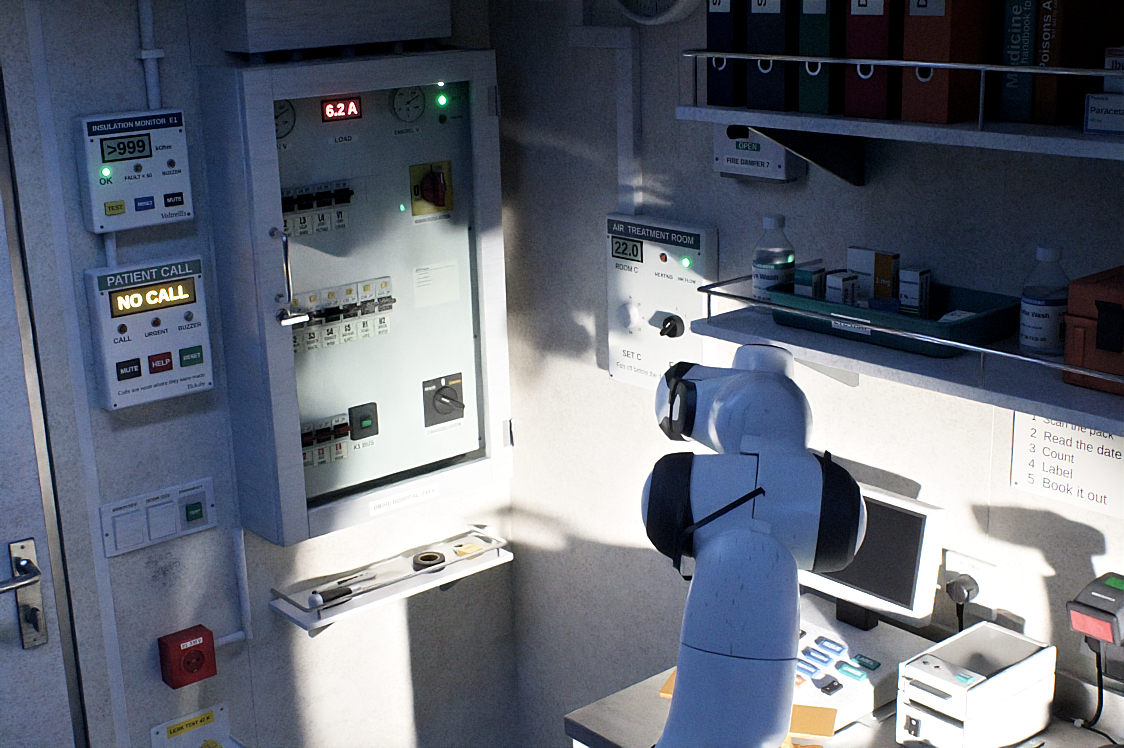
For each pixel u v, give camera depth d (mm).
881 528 2177
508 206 2864
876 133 1788
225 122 2406
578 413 2826
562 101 2681
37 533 2421
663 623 2756
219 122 2422
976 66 1669
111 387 2413
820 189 2263
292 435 2519
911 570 2139
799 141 2089
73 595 2471
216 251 2521
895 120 1800
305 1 2448
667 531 1449
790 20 1903
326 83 2433
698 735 1364
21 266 2321
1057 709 2077
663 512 1450
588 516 2865
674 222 2496
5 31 2229
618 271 2603
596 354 2750
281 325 2420
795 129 1884
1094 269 1937
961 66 1684
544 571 3013
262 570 2710
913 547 2135
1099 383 1743
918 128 1741
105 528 2488
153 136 2373
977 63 1671
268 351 2459
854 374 2267
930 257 2132
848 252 2152
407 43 2694
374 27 2540
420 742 3028
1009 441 2091
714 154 2349
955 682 1933
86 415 2434
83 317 2403
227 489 2632
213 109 2429
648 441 2686
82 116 2322
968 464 2153
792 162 2250
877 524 2182
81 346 2408
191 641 2592
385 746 2972
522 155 2800
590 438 2813
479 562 2872
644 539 2750
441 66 2569
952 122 1753
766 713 1359
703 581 1383
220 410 2594
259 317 2454
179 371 2485
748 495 1435
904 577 2149
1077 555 2043
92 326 2402
